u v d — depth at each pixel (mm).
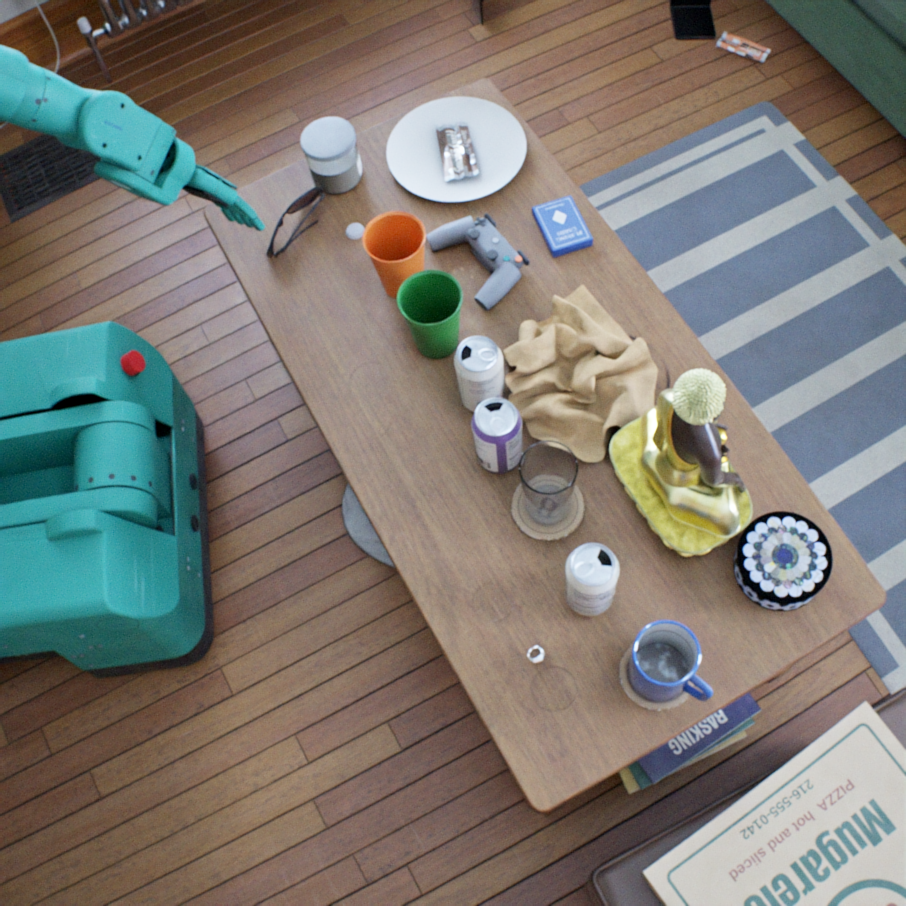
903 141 2249
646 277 1602
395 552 1440
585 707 1327
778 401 1985
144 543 1630
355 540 1929
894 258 2107
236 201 1495
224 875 1690
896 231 2143
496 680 1352
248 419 2065
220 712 1814
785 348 2034
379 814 1718
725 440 1329
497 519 1450
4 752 1807
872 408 1963
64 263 2278
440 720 1781
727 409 1494
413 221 1545
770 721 1731
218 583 1921
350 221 1693
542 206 1653
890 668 1745
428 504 1467
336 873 1680
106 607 1520
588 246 1633
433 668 1821
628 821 1681
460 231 1624
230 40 2547
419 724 1780
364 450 1511
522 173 1709
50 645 1618
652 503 1386
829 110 2301
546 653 1363
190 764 1777
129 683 1849
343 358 1581
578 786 1285
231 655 1859
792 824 1266
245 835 1718
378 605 1879
